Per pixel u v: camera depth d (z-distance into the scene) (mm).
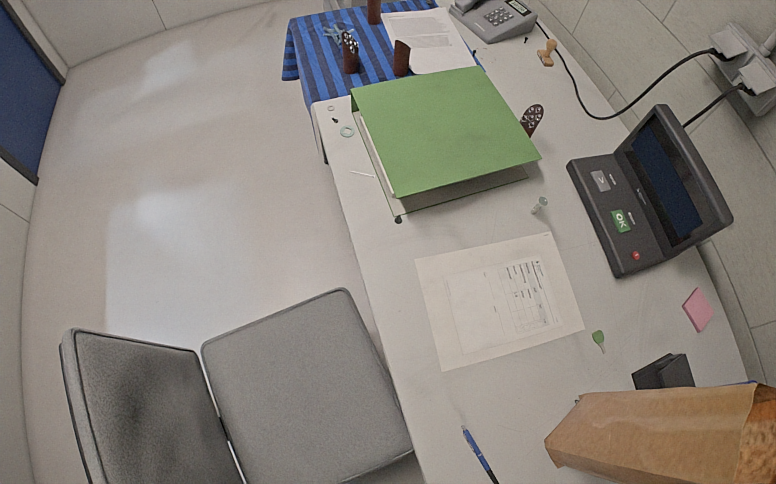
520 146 684
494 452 524
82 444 371
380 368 852
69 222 1485
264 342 857
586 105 850
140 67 1943
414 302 632
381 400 809
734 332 632
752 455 203
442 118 706
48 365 1193
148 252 1433
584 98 861
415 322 617
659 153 592
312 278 1408
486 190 727
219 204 1535
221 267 1416
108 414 425
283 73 1138
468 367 585
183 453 559
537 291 640
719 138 598
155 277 1388
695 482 222
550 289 641
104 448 386
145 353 603
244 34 2043
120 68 1951
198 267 1413
